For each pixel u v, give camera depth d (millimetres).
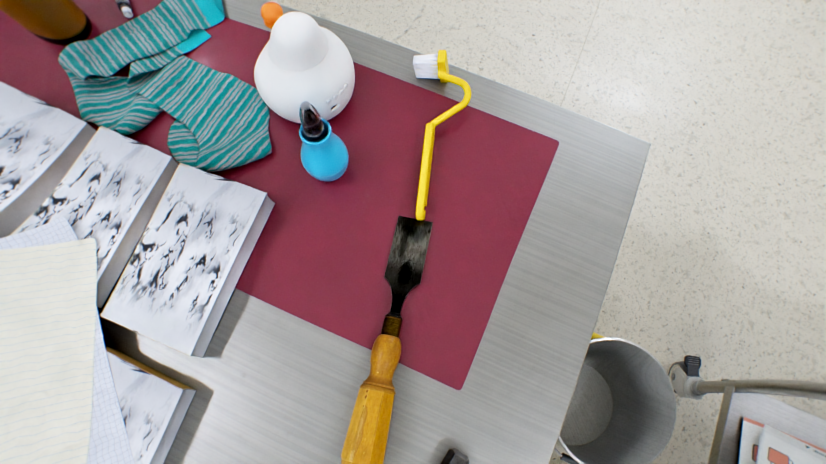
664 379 984
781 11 1756
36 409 390
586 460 994
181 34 547
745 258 1442
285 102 464
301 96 458
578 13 1728
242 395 427
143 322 416
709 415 1288
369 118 520
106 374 399
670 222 1471
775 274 1428
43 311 414
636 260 1428
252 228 456
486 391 435
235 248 439
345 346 444
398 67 544
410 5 1711
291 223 479
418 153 508
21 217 464
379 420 390
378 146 509
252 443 415
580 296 466
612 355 1098
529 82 1619
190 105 516
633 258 1430
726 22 1745
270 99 469
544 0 1742
